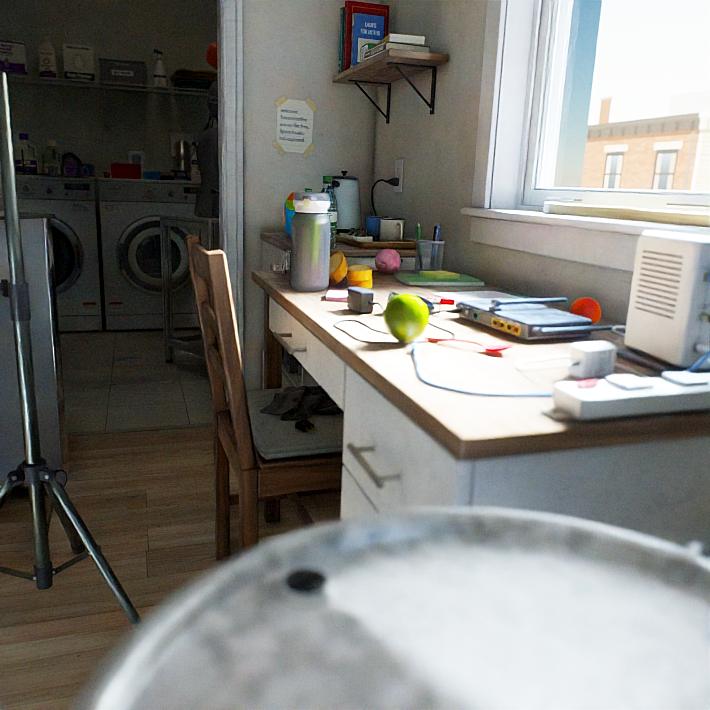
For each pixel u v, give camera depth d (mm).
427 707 359
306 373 2088
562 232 1471
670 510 792
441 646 408
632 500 769
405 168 2343
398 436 841
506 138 1757
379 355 971
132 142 4814
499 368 925
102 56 4620
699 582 476
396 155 2418
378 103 2571
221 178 2510
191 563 1762
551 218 1466
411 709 358
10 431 1919
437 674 384
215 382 1635
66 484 2183
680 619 443
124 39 4636
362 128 2600
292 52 2451
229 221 2525
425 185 2188
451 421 707
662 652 410
